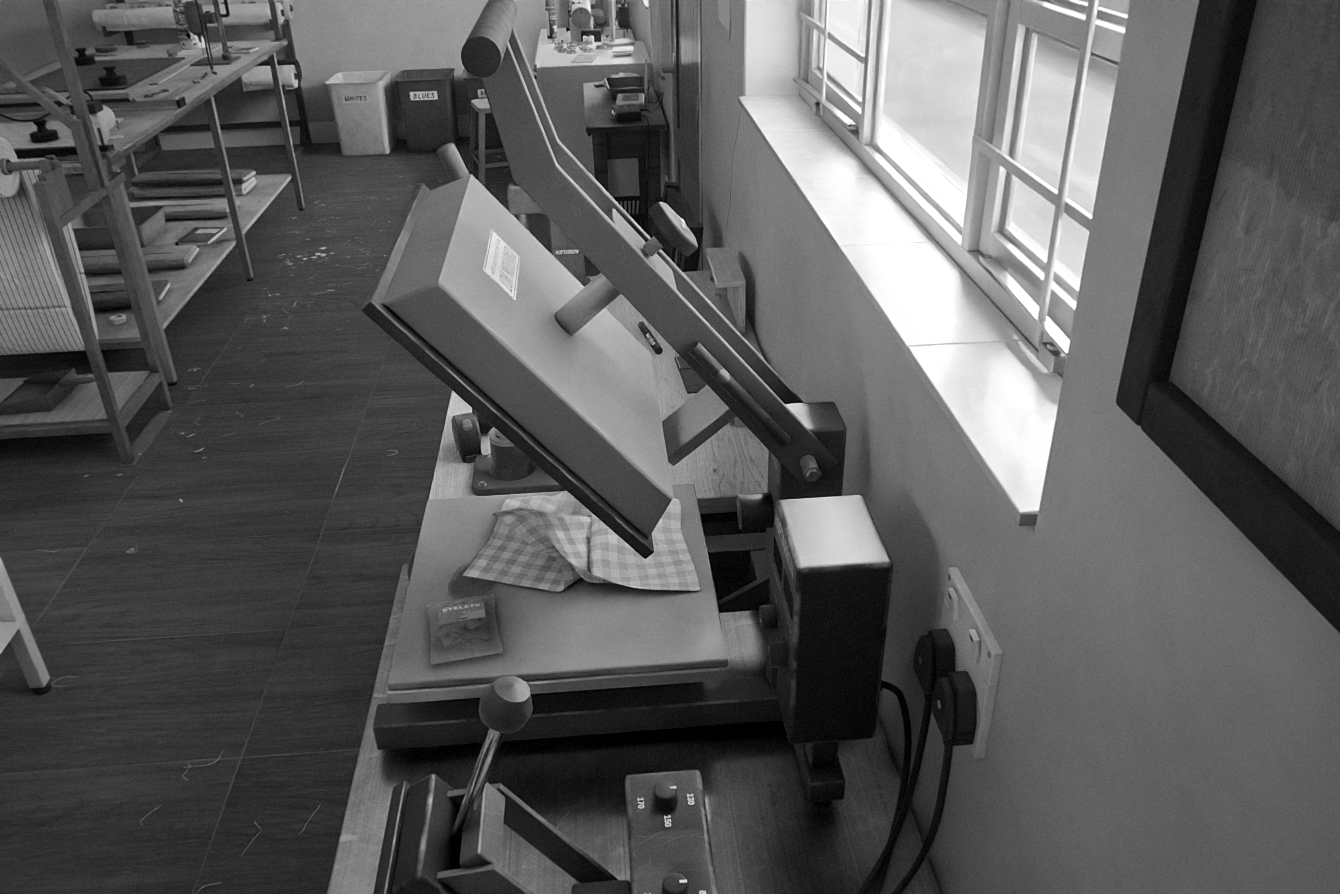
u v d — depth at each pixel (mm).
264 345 4205
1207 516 555
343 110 6668
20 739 2341
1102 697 688
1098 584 685
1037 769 803
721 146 2482
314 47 6860
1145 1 585
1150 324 562
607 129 3894
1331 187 434
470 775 1201
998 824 894
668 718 1231
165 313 3993
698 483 1607
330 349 4156
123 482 3303
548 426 1017
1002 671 865
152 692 2466
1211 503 550
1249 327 495
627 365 1253
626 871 1084
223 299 4654
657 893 788
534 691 1168
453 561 1343
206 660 2561
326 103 7038
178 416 3686
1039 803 803
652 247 1116
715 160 2615
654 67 4641
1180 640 588
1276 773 507
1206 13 494
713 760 1213
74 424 3331
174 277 4335
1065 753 751
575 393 1038
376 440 3503
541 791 1179
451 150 1375
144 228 4649
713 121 2609
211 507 3164
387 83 6797
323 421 3628
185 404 3767
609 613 1244
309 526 3063
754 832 1123
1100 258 656
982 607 904
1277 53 463
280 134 7097
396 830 799
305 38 6828
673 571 1312
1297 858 495
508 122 994
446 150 1373
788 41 2043
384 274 992
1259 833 524
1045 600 771
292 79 6603
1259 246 484
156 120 3805
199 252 4603
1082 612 710
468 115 7141
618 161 4893
